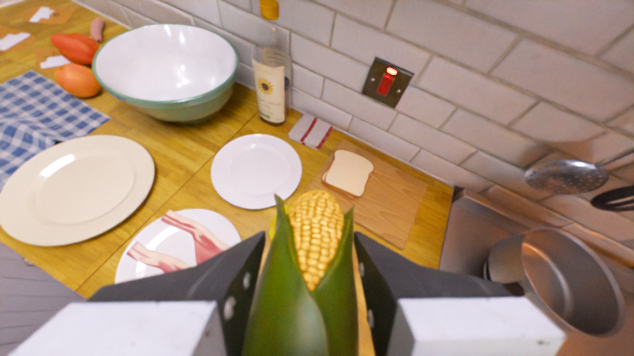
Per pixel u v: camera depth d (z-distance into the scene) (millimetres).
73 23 690
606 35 286
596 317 400
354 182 512
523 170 481
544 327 54
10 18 659
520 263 400
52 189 433
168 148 526
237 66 505
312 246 109
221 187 481
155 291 63
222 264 80
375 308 81
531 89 363
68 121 517
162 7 592
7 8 678
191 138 550
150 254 400
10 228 379
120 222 431
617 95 323
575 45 305
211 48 579
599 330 372
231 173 510
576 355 449
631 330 492
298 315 86
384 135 577
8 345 612
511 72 358
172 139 540
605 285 411
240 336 78
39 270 593
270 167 533
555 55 321
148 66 557
